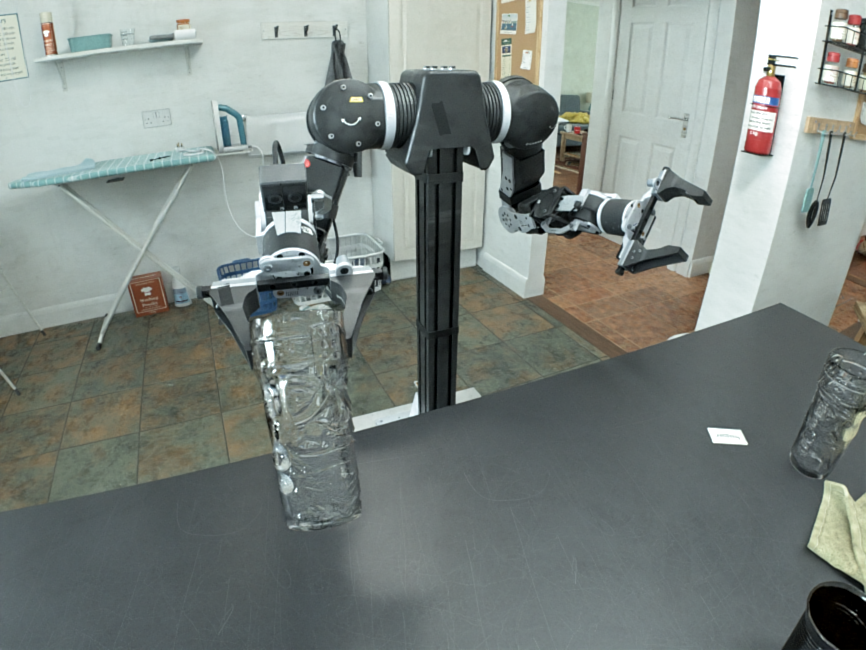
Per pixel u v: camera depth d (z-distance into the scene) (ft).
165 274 8.836
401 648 1.258
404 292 9.499
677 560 1.489
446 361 3.104
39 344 7.579
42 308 7.968
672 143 9.922
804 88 4.006
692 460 1.907
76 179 6.397
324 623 1.319
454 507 1.728
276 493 1.766
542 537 1.605
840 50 4.018
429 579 1.465
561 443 2.025
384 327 8.282
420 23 7.773
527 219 2.939
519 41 7.761
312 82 8.558
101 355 7.345
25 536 1.465
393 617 1.345
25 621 1.187
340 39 8.168
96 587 1.337
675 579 1.425
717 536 1.561
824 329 2.880
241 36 7.686
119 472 5.152
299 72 8.380
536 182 3.063
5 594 1.253
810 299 5.847
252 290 1.400
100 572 1.389
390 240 9.537
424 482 1.836
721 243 5.322
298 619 1.325
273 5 7.678
